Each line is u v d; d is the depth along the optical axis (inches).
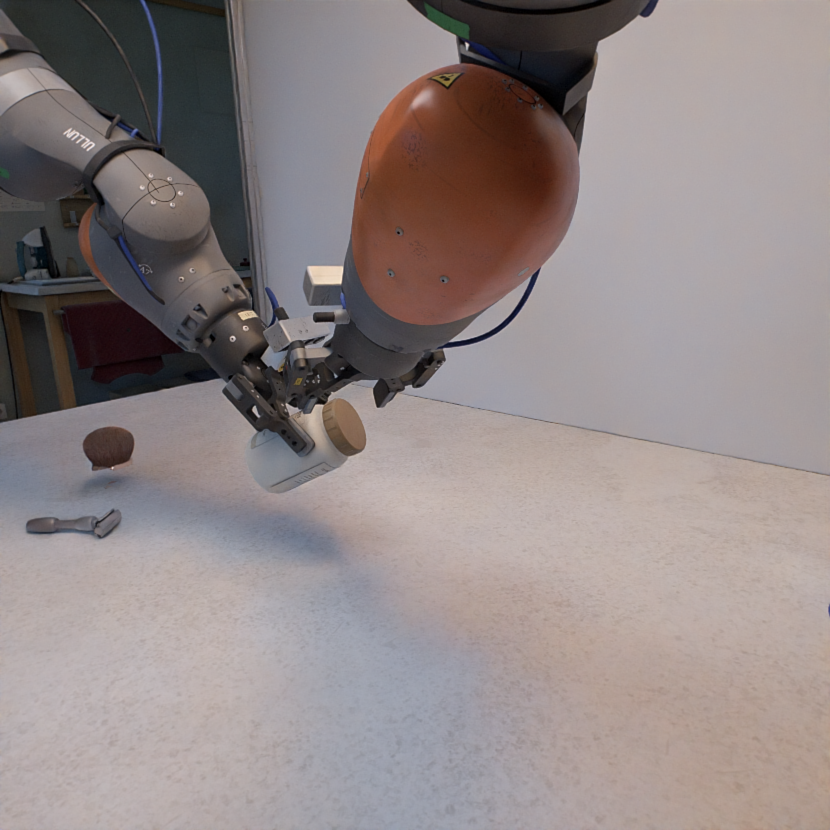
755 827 16.51
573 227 45.65
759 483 37.45
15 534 34.50
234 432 50.66
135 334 118.81
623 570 28.76
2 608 27.60
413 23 51.03
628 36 40.55
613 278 44.48
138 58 139.22
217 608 27.01
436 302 16.46
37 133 27.92
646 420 45.02
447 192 13.65
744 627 24.49
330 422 28.06
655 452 42.99
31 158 28.19
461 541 31.93
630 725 19.97
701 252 40.34
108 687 22.52
